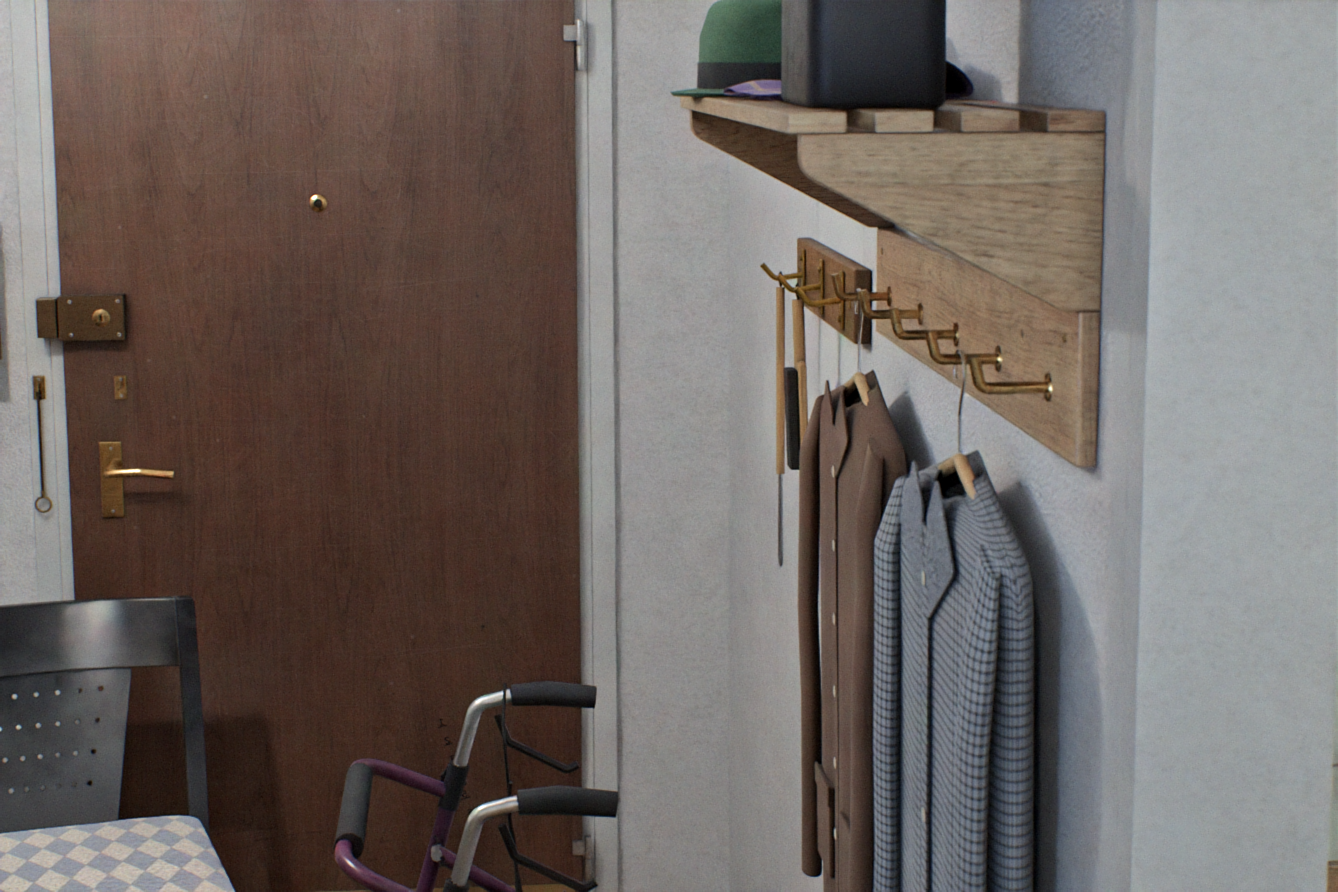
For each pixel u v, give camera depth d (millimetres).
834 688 2642
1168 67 1587
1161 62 1586
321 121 4230
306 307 4281
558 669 4430
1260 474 1638
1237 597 1651
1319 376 1630
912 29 1816
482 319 4312
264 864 4443
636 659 4468
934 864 2100
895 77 1822
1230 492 1639
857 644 2411
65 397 4271
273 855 4442
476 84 4243
